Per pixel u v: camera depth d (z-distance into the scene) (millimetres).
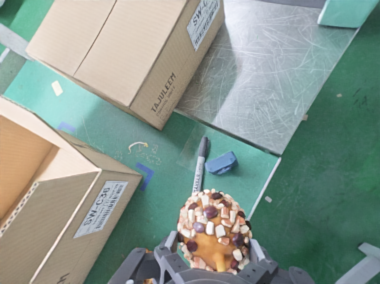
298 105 392
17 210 196
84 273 425
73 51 402
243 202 380
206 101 450
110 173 354
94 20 404
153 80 364
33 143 505
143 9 375
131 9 383
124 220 443
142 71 347
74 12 423
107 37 387
